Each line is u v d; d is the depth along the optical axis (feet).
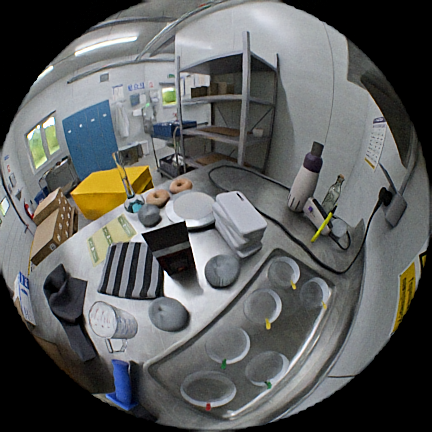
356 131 1.565
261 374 0.330
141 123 9.730
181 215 1.207
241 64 2.087
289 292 0.735
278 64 1.934
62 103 3.082
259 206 1.412
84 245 0.974
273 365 0.366
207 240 1.103
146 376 0.266
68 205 4.754
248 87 1.953
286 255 0.922
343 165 2.330
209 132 3.702
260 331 0.567
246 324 0.612
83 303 0.563
